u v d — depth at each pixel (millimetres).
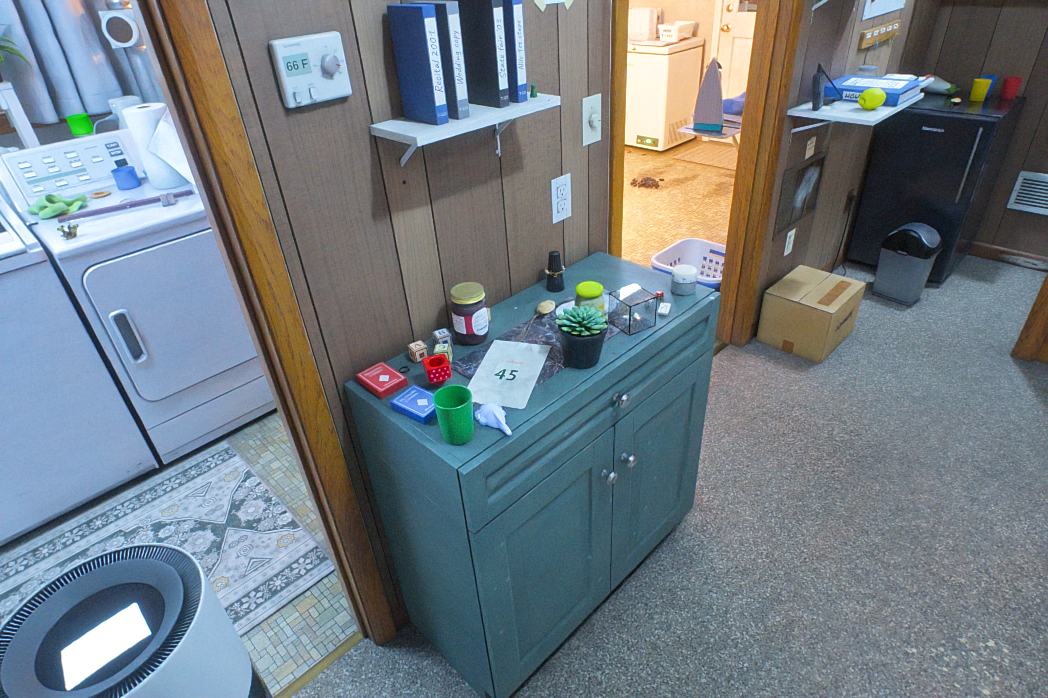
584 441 1310
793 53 2150
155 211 2094
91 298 1965
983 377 2522
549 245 1611
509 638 1390
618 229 1787
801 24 2139
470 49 1168
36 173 2223
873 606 1713
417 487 1244
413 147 1151
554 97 1236
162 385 2218
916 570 1799
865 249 3301
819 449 2235
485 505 1135
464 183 1337
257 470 2322
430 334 1426
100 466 2176
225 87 929
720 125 2578
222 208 1022
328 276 1183
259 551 1998
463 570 1259
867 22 2523
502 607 1316
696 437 1756
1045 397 2396
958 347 2705
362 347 1301
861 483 2088
